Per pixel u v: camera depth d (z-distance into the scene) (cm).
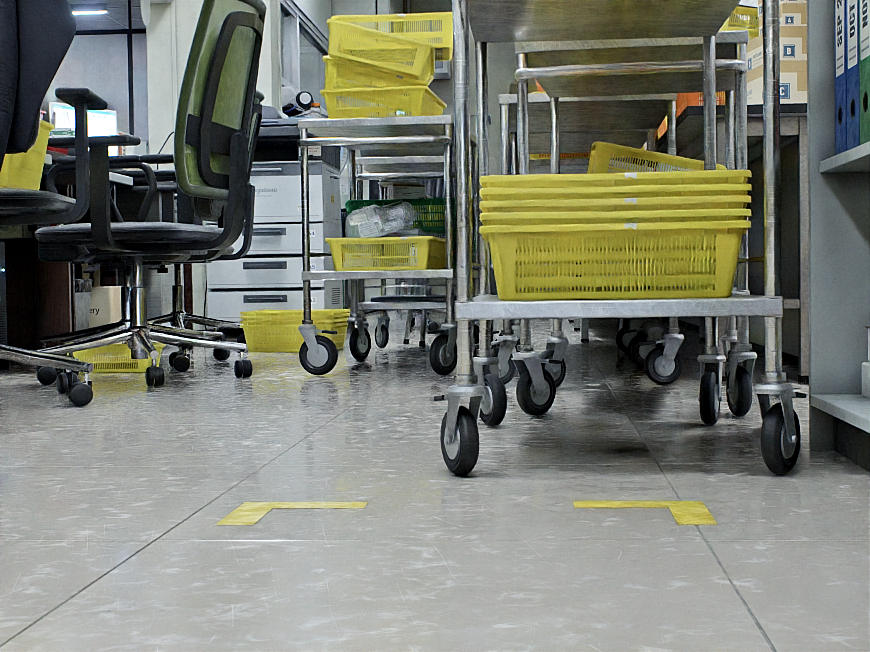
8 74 282.3
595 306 190.7
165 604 120.3
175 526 159.1
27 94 285.5
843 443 210.0
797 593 120.9
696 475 193.0
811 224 216.3
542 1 223.2
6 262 504.6
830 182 215.9
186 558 140.2
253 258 672.8
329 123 402.3
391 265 406.4
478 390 191.9
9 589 127.1
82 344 389.6
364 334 477.4
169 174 500.7
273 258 671.9
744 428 250.6
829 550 139.4
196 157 380.0
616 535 149.2
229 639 108.2
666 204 195.1
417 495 178.7
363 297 488.5
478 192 261.0
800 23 351.5
